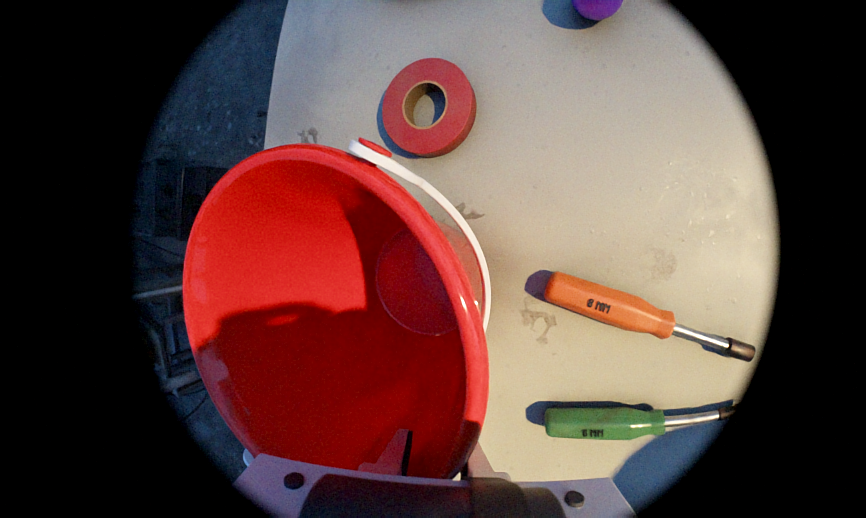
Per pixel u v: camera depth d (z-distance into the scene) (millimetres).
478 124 251
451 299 94
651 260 218
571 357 244
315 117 302
